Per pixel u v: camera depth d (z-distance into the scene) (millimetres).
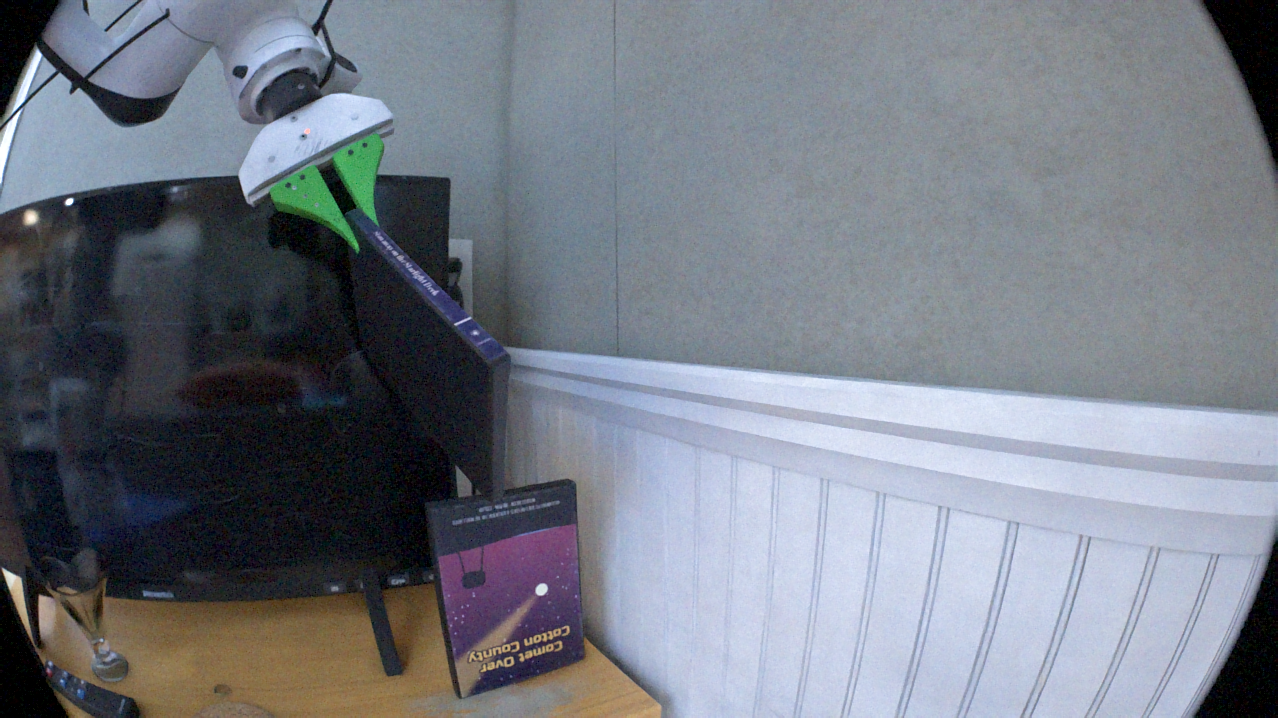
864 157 285
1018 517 205
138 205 360
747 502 373
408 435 524
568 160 604
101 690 209
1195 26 83
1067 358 193
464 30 732
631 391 478
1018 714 185
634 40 479
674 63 429
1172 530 130
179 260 392
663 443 458
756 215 363
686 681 437
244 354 435
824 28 294
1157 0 103
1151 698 112
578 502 602
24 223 261
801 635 326
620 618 535
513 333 769
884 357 284
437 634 524
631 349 506
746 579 374
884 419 261
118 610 382
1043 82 183
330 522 481
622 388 489
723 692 394
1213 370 123
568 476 620
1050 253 197
